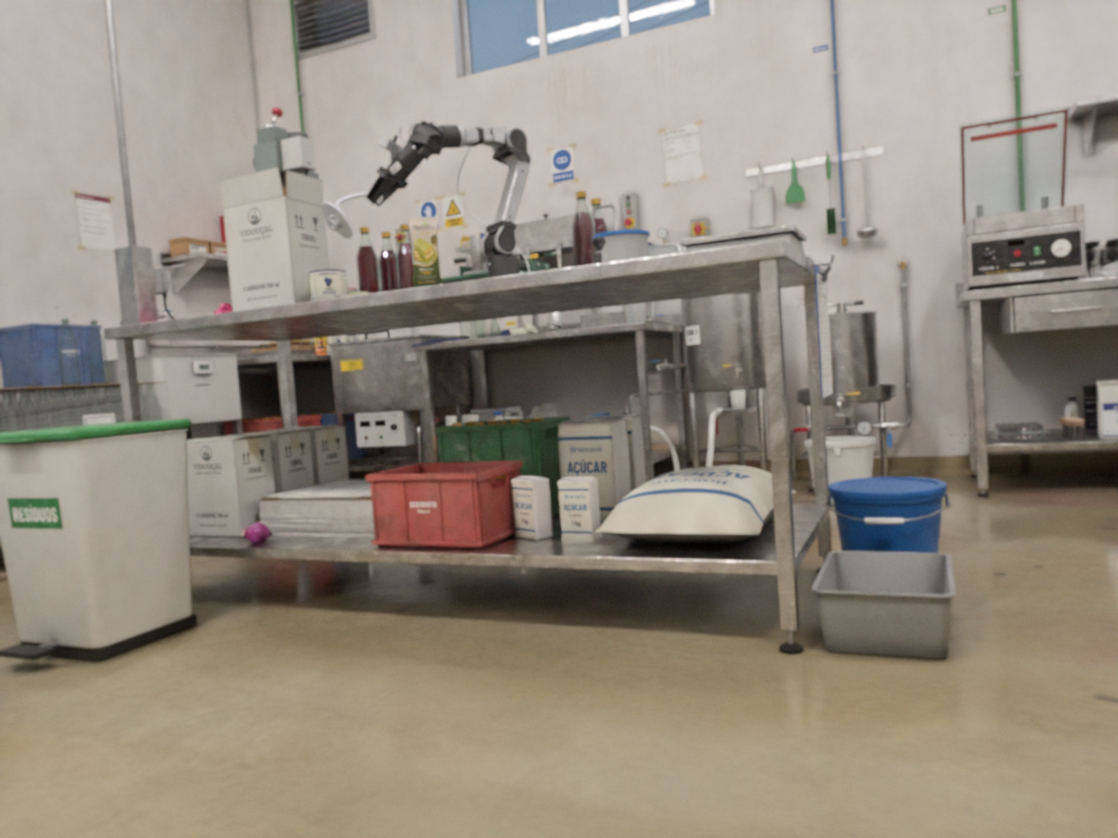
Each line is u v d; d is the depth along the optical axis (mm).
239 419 4573
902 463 4186
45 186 4280
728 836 1103
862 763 1274
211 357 4396
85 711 1730
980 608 1983
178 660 2028
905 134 4062
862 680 1597
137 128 4801
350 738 1501
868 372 3751
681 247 4561
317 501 2488
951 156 3989
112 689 1853
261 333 2732
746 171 4381
